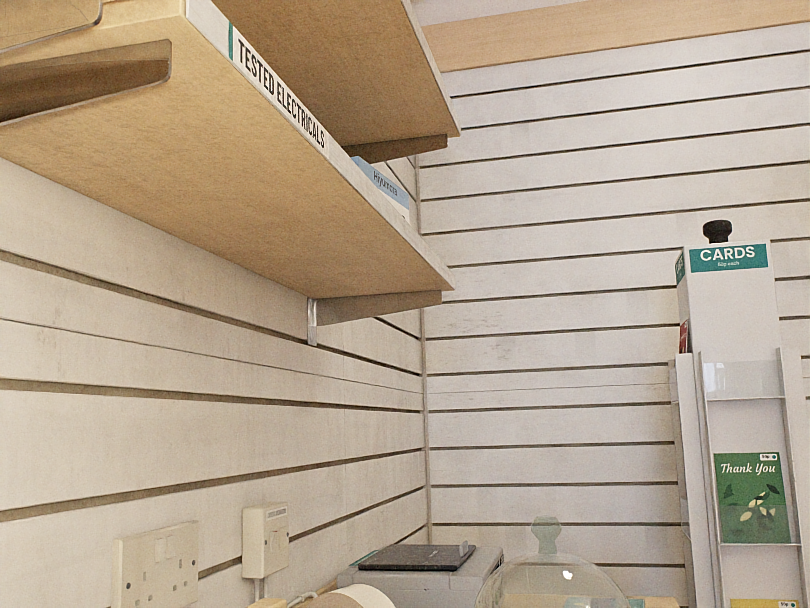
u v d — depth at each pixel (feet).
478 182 6.977
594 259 6.628
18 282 1.972
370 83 3.458
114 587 2.263
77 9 1.178
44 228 2.082
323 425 4.188
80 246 2.229
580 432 6.446
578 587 6.272
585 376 6.503
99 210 2.330
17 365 1.948
